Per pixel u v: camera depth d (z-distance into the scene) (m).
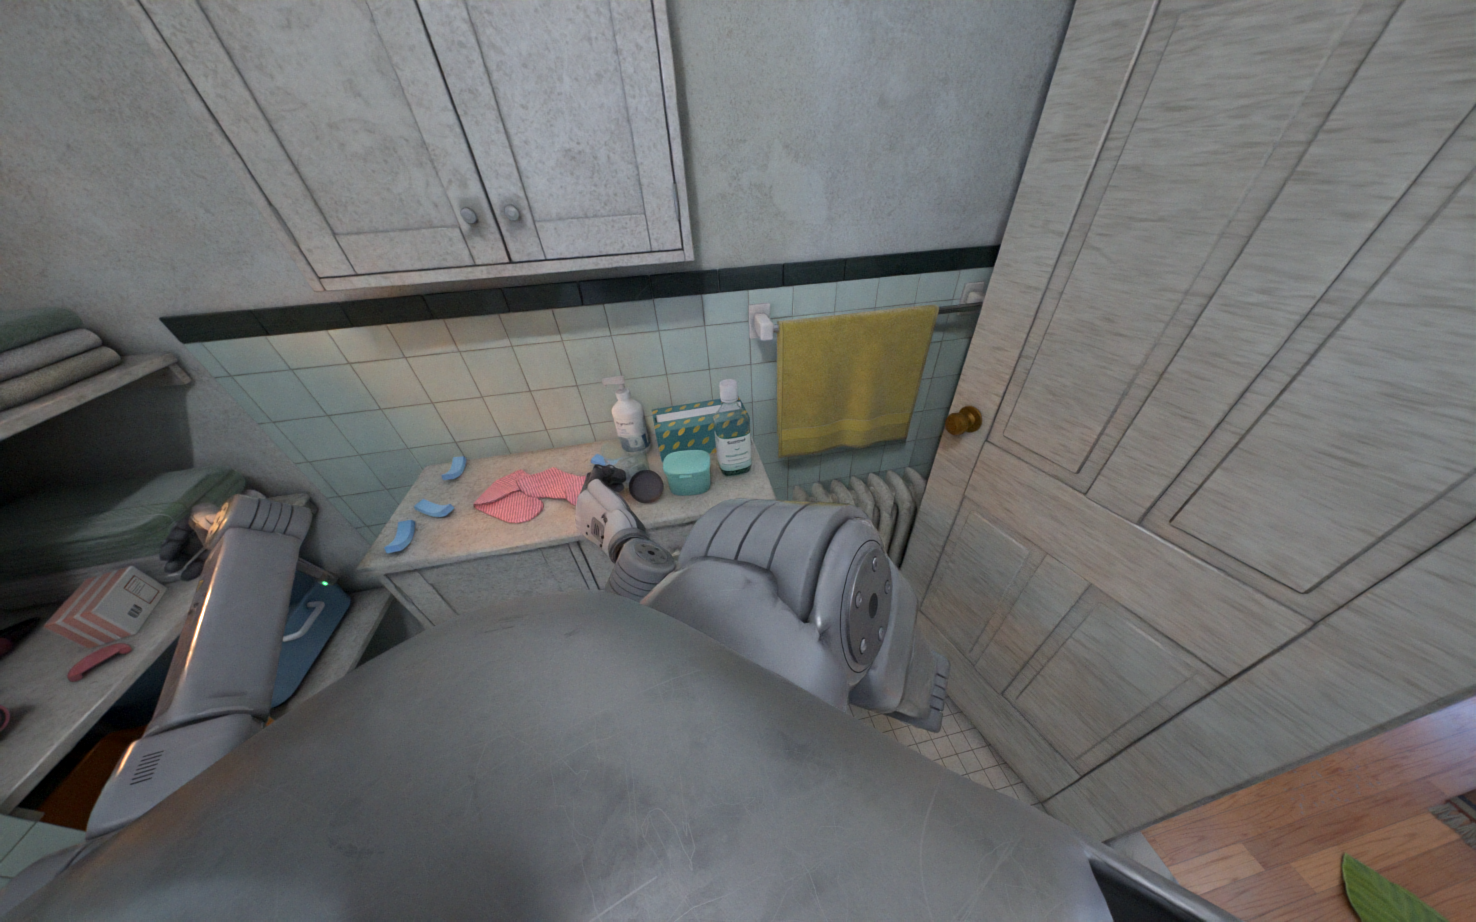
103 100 0.604
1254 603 0.603
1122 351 0.650
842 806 0.082
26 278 0.700
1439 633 0.469
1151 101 0.539
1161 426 0.634
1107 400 0.689
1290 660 0.588
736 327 1.001
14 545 0.712
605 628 0.122
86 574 0.766
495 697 0.096
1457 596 0.451
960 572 1.123
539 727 0.089
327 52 0.519
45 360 0.654
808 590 0.206
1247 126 0.478
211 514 0.619
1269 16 0.443
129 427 0.867
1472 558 0.436
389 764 0.084
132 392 0.831
